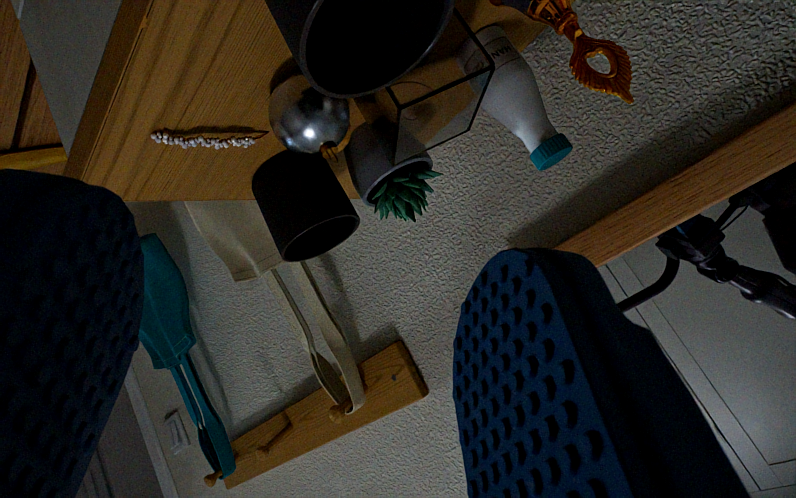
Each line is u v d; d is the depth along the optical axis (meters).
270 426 0.786
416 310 0.580
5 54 0.674
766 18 0.342
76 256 0.050
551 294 0.056
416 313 0.581
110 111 0.260
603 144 0.422
